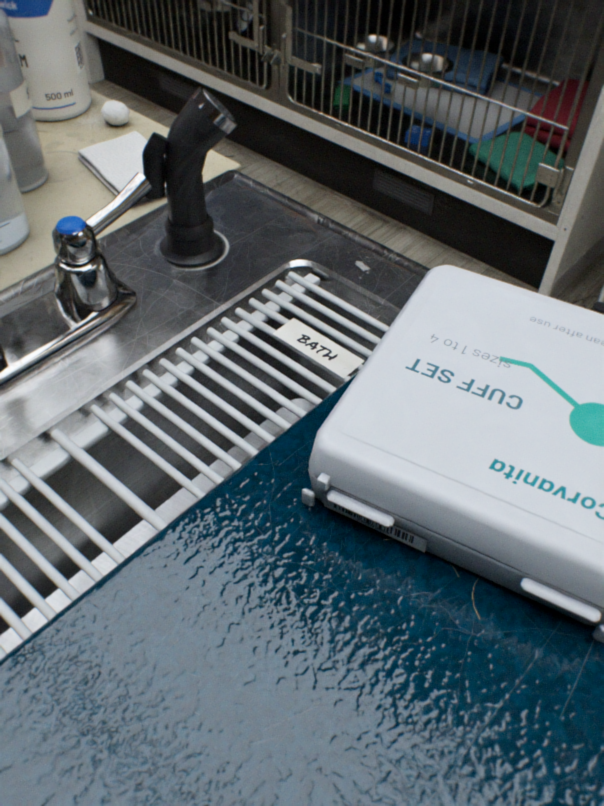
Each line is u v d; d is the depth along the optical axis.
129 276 0.589
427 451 0.365
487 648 0.353
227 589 0.371
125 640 0.352
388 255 0.612
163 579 0.374
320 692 0.337
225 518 0.400
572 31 2.222
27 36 0.696
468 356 0.412
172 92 2.646
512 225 1.980
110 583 0.372
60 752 0.317
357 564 0.382
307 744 0.321
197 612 0.362
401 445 0.367
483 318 0.434
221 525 0.397
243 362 0.606
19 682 0.337
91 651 0.348
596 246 2.073
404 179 2.145
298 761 0.316
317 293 0.587
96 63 2.832
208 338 0.562
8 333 0.520
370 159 2.191
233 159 2.492
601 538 0.332
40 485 0.451
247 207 0.661
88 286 0.525
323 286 0.608
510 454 0.364
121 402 0.499
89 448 0.508
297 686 0.338
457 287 0.454
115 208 0.525
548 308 0.442
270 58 2.143
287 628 0.358
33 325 0.527
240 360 0.601
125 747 0.319
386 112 2.207
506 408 0.385
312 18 2.151
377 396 0.389
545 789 0.311
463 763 0.317
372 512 0.373
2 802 0.303
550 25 1.558
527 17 2.290
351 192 2.320
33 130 0.645
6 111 0.612
